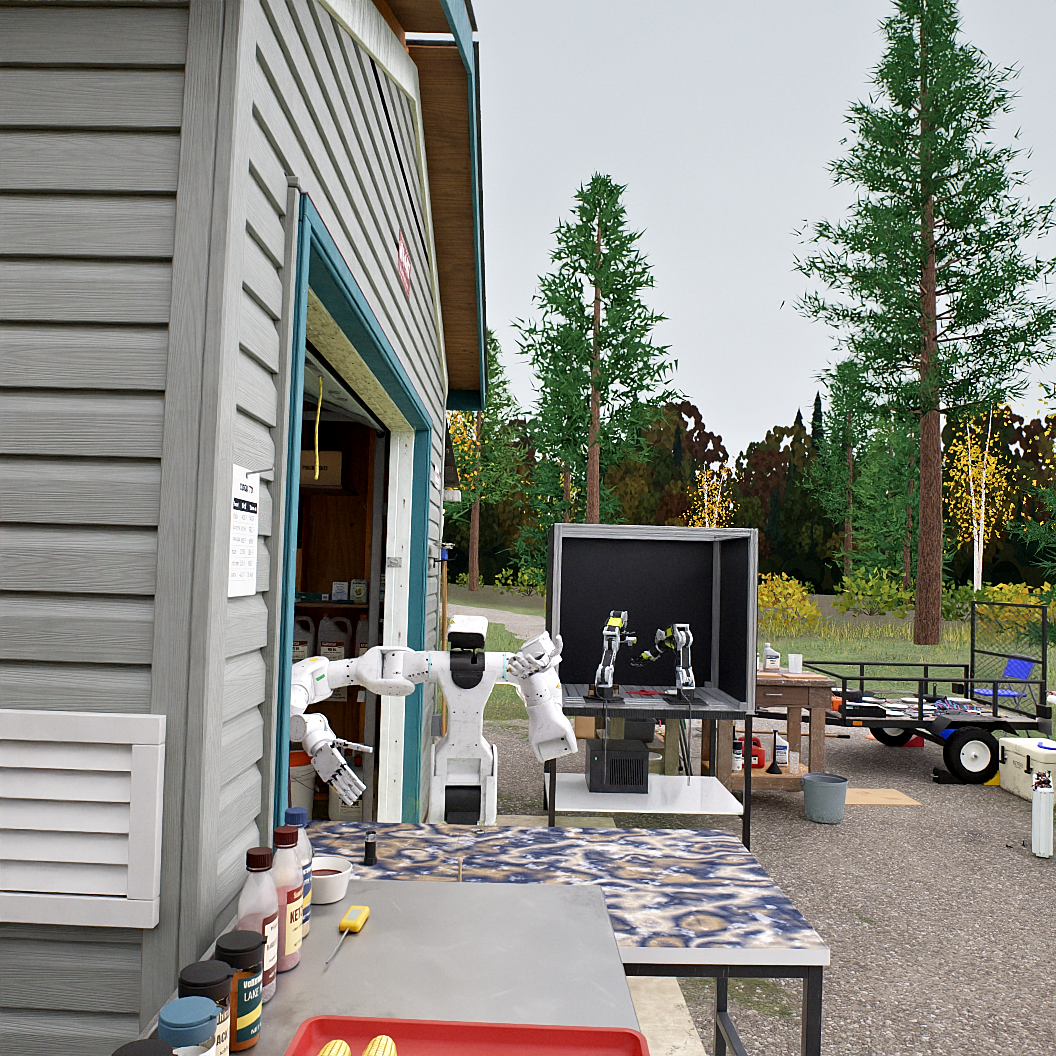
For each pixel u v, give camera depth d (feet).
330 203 6.611
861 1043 8.620
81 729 3.922
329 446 16.763
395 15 9.712
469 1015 3.529
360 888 4.902
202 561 4.039
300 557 16.190
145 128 4.191
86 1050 3.946
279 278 5.218
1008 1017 9.155
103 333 4.150
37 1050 3.943
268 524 5.076
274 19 4.855
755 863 7.189
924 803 18.074
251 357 4.783
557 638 7.260
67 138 4.198
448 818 8.951
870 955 10.687
